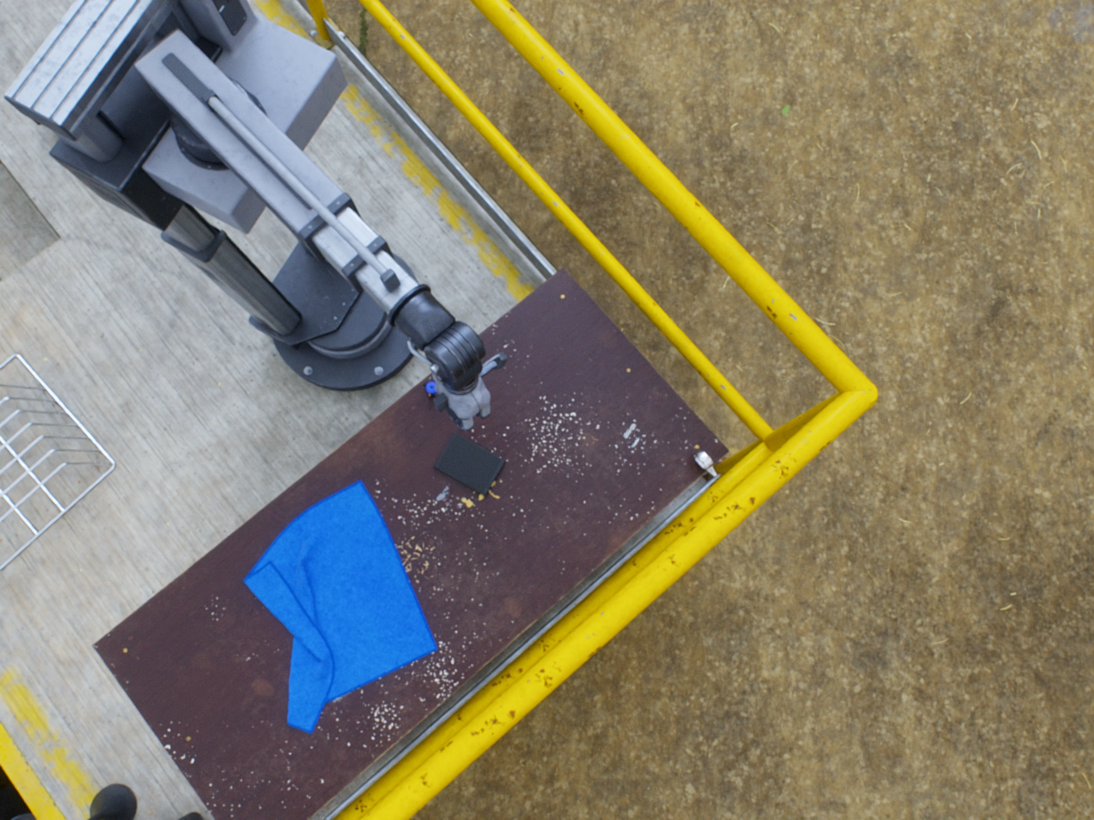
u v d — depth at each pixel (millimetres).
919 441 3060
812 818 2792
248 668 1531
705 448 1618
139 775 2239
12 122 2641
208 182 1369
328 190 1198
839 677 2887
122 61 1281
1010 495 3019
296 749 1502
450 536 1582
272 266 2541
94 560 2357
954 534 2990
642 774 2820
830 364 1323
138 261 2544
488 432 1624
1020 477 3033
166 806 2223
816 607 2936
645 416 1631
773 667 2893
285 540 1577
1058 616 2931
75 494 2396
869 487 3024
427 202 2586
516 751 2835
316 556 1570
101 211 2578
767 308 1352
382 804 1193
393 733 1508
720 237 1364
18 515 2383
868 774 2821
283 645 1540
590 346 1660
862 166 3287
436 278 2534
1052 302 3173
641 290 1899
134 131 1377
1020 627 2923
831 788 2812
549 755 2832
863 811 2797
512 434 1623
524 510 1592
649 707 2865
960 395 3096
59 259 2545
